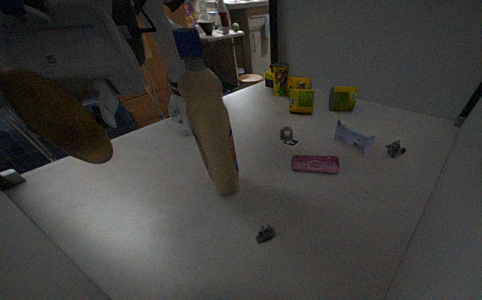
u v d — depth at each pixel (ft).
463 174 1.082
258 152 2.076
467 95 2.388
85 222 1.467
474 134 1.422
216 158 1.388
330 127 2.441
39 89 0.612
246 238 1.402
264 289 1.178
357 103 2.913
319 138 2.273
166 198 1.635
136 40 1.092
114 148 2.079
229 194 1.676
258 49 8.286
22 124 0.760
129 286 1.176
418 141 2.267
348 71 2.871
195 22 6.478
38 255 0.877
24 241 0.908
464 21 2.055
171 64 1.800
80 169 1.853
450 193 1.111
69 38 0.733
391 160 2.024
